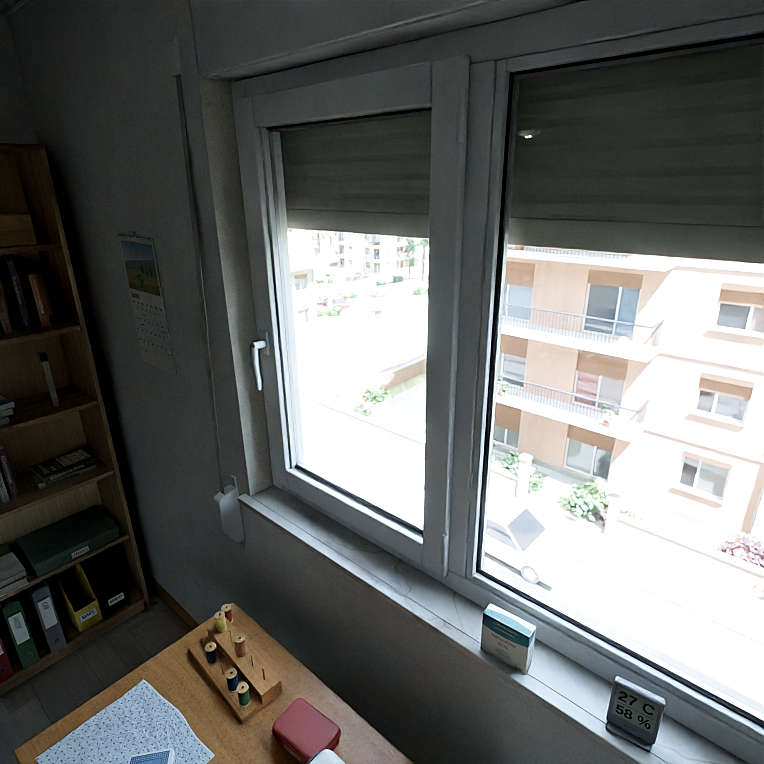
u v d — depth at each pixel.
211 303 1.421
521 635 0.981
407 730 1.365
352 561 1.314
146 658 2.183
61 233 1.795
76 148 1.728
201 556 2.019
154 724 1.167
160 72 1.272
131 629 2.327
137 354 1.876
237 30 1.052
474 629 1.110
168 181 1.392
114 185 1.616
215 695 1.232
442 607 1.168
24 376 2.059
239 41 1.058
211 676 1.262
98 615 2.259
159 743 1.128
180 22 1.163
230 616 1.426
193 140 1.259
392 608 1.254
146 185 1.479
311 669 1.647
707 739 0.886
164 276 1.563
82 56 1.518
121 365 2.016
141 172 1.477
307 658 1.644
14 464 2.105
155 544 2.369
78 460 2.131
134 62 1.338
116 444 2.338
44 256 1.966
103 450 2.165
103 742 1.132
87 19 1.438
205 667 1.285
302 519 1.479
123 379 2.045
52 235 1.840
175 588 2.354
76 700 2.010
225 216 1.309
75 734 1.149
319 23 0.908
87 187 1.757
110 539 2.224
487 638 1.039
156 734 1.146
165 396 1.814
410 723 1.345
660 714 0.857
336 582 1.394
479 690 1.122
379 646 1.341
